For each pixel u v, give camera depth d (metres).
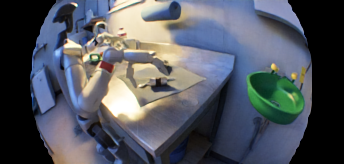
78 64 0.283
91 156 0.973
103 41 0.638
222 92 0.695
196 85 0.483
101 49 1.519
